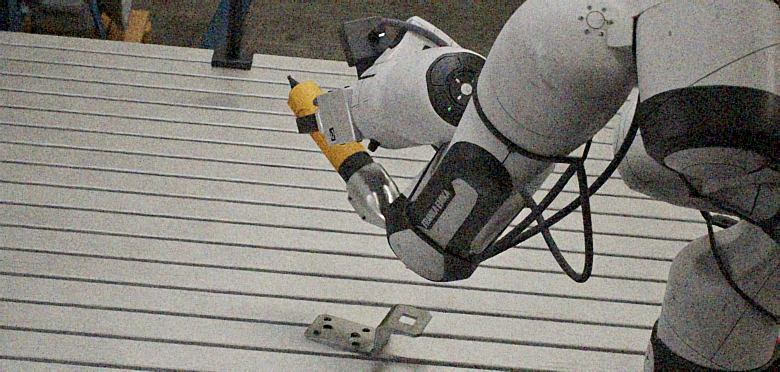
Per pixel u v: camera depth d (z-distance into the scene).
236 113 2.136
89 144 2.006
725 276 1.364
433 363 1.626
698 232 1.945
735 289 1.361
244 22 4.367
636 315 1.747
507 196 1.234
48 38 2.314
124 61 2.263
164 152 2.006
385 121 1.424
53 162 1.951
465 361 1.628
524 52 1.096
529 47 1.088
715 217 1.438
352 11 4.697
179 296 1.691
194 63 2.281
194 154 2.009
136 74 2.224
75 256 1.747
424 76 1.337
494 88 1.166
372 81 1.440
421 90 1.336
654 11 1.038
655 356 1.441
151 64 2.262
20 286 1.679
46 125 2.046
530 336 1.685
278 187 1.947
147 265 1.744
